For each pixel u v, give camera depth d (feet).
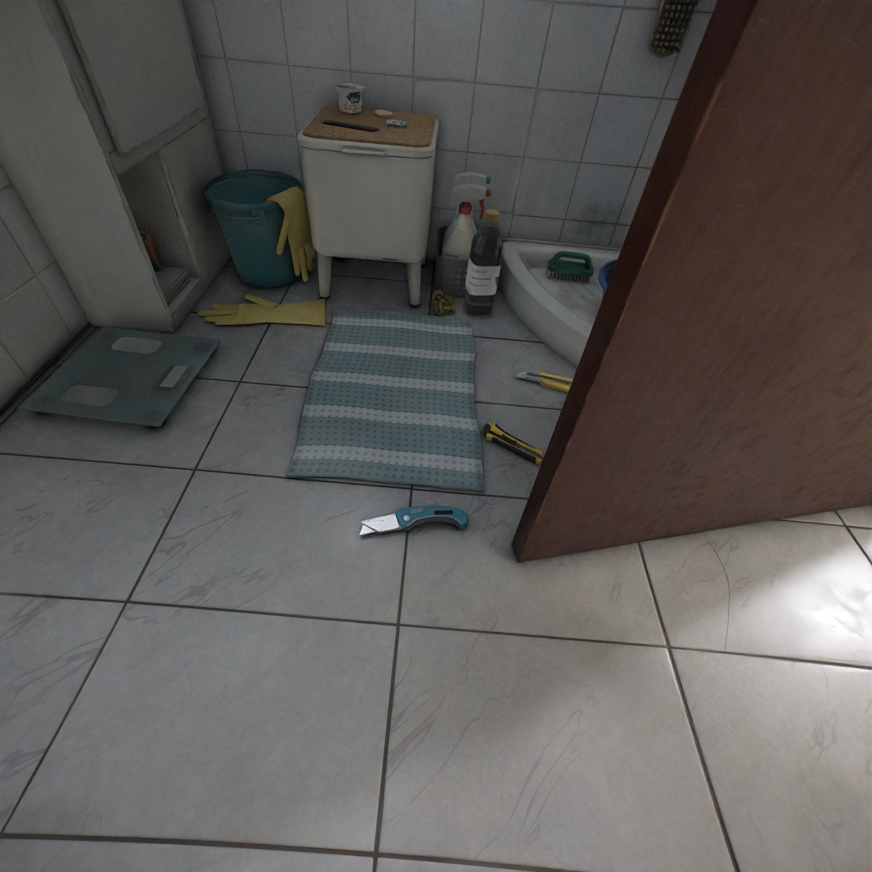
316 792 1.799
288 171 4.287
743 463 2.217
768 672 2.222
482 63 3.648
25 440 2.880
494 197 4.355
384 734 1.942
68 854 1.657
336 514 2.662
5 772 1.796
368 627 2.238
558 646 2.235
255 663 2.095
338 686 2.053
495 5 3.411
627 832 1.785
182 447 2.921
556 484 2.005
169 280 3.808
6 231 2.957
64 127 2.718
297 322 3.884
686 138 1.088
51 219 3.111
